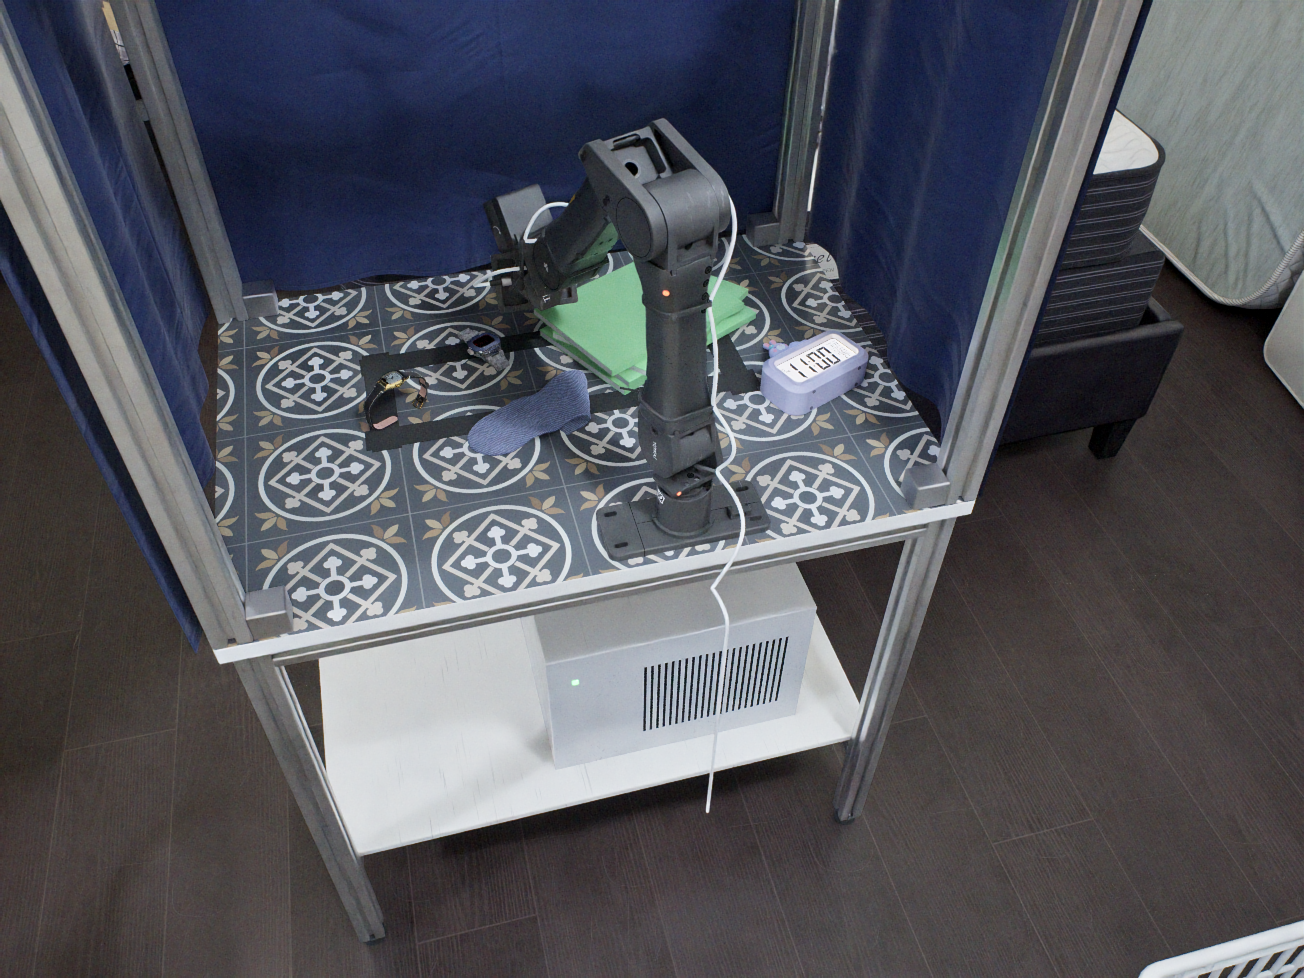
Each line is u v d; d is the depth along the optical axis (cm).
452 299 150.0
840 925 169.0
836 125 147.0
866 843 178.7
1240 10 269.9
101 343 81.6
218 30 124.9
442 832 154.7
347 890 151.6
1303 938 145.1
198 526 95.7
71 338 79.6
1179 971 139.0
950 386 129.2
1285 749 192.2
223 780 185.4
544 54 137.1
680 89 144.2
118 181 112.8
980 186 115.0
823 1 136.1
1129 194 196.4
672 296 97.8
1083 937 168.2
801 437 130.9
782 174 155.0
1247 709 198.0
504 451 128.0
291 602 112.0
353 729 166.4
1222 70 275.7
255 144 135.2
